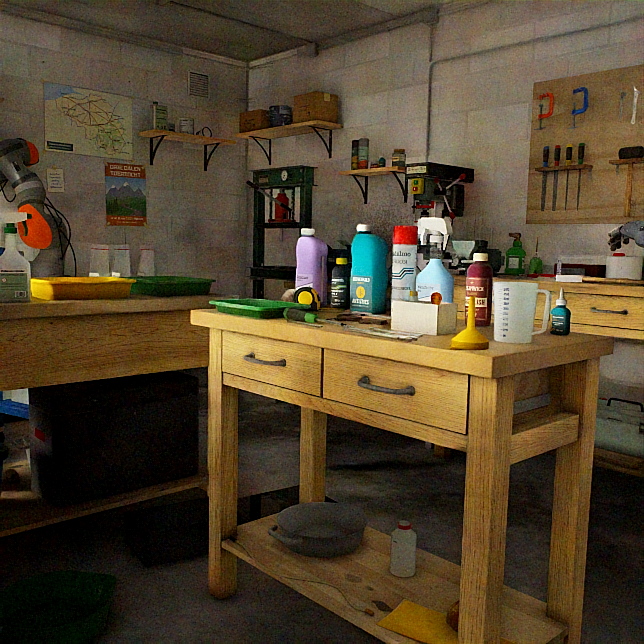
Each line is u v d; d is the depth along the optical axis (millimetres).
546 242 3586
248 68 5282
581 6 3372
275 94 5109
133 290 2438
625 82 3200
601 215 3322
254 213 4838
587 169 3359
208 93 5096
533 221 3588
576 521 1540
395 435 3774
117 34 4595
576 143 3391
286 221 4588
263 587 2072
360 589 1714
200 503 2430
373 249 1874
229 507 1981
